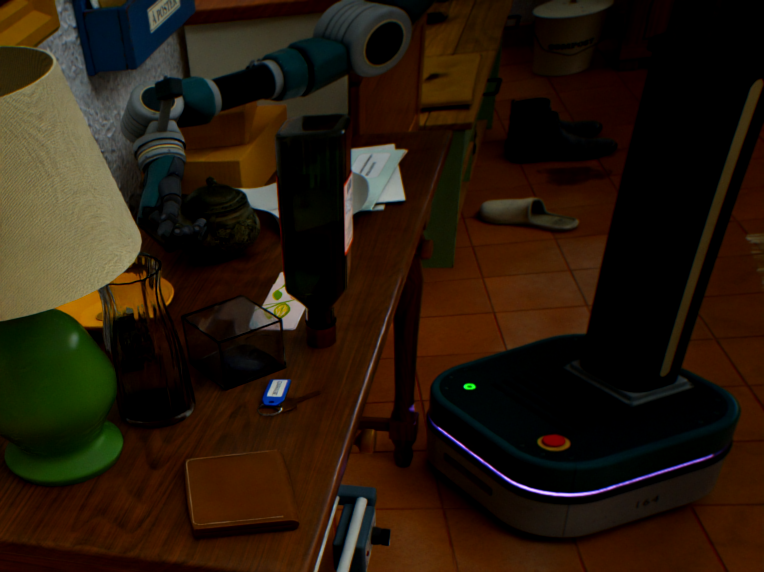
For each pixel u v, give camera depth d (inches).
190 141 55.31
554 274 100.66
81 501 36.42
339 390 39.65
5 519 36.27
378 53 51.51
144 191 47.37
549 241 106.36
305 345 42.87
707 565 67.01
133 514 35.32
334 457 36.17
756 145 116.07
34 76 30.43
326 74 51.35
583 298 96.26
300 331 43.90
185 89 48.95
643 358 66.08
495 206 111.01
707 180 56.66
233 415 39.40
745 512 70.39
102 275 29.40
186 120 50.16
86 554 34.31
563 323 93.17
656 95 56.35
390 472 79.51
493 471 69.28
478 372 74.24
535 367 73.60
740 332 87.60
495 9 119.12
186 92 48.90
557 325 93.06
